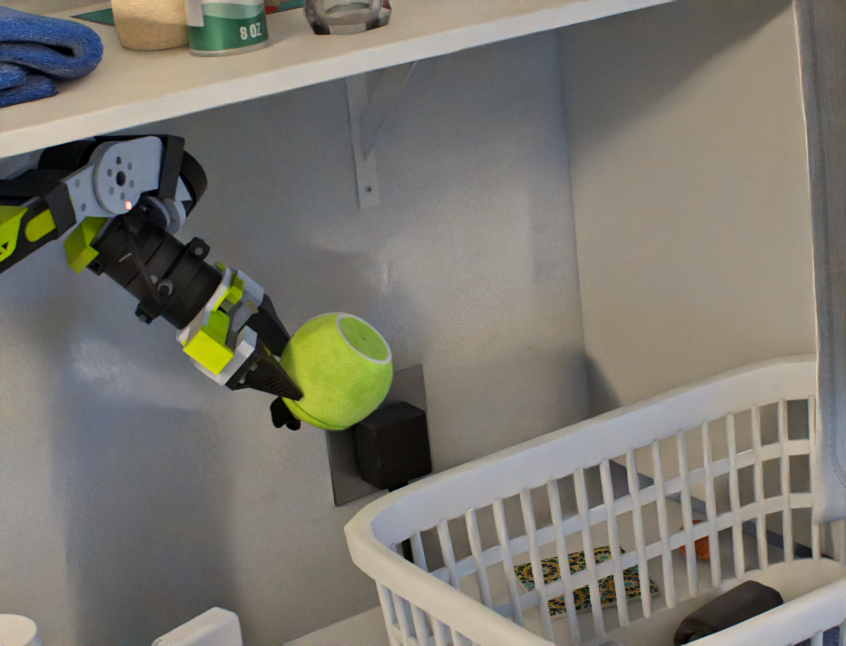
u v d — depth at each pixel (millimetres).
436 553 1978
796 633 1262
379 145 1834
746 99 1709
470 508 1534
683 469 1643
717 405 1655
